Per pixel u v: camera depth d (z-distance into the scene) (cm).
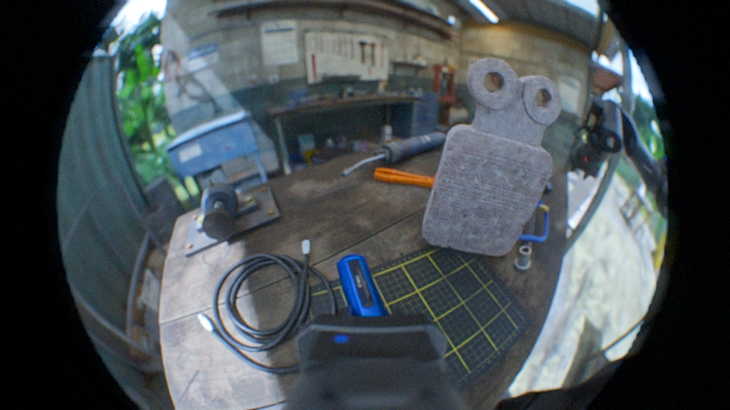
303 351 10.8
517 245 28.3
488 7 163.0
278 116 139.3
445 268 26.2
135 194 99.5
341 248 30.8
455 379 12.8
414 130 270.8
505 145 17.1
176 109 116.3
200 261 26.3
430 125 285.9
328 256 29.4
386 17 186.4
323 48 175.0
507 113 15.2
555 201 38.9
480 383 11.6
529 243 25.5
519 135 15.8
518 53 190.9
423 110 259.4
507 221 22.3
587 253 94.7
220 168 150.7
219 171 150.3
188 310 17.9
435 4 199.0
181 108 120.0
